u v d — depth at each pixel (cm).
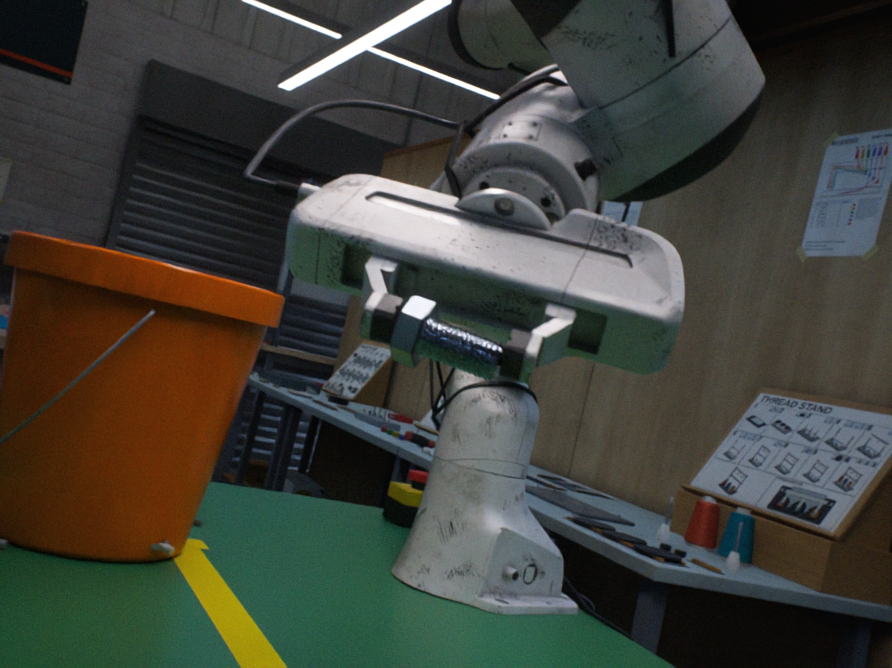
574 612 115.4
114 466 90.1
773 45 397.8
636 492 282.0
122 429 89.7
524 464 112.1
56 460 89.5
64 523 89.9
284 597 93.3
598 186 58.7
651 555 185.6
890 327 220.0
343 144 653.6
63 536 90.0
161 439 91.5
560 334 46.1
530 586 113.1
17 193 595.6
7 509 91.2
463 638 93.8
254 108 628.1
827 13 342.1
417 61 571.3
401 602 101.5
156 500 92.8
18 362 91.4
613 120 58.5
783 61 269.9
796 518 207.8
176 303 88.5
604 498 277.7
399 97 695.4
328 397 412.0
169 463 92.7
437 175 462.3
